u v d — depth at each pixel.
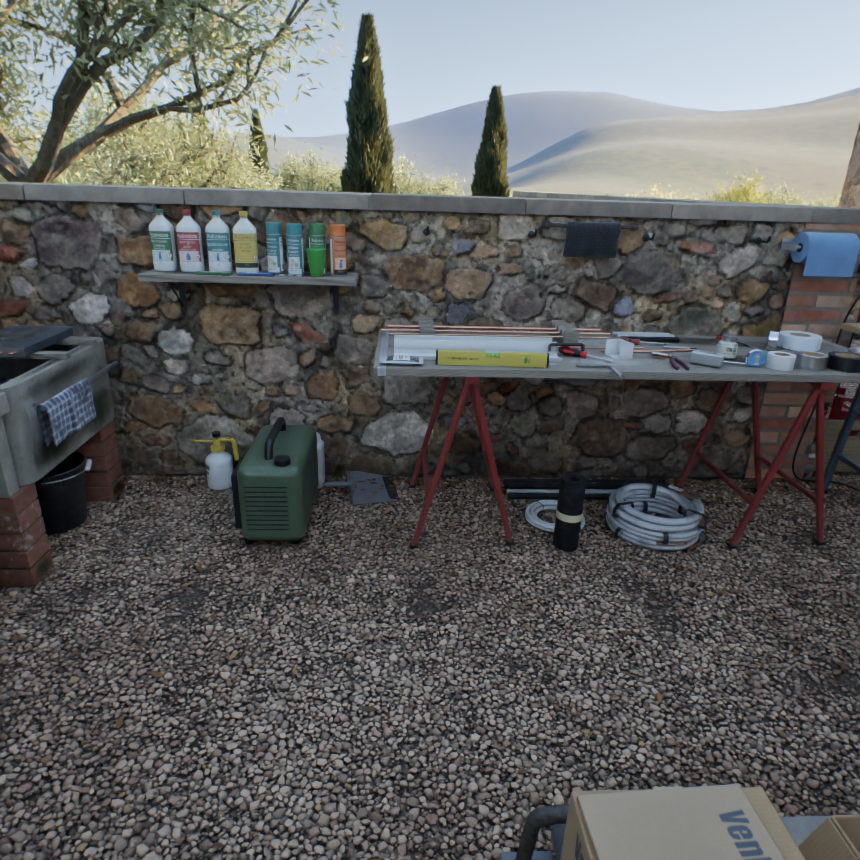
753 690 1.785
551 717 1.671
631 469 3.084
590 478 3.315
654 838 0.907
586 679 1.817
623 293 2.769
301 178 30.791
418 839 1.350
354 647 1.911
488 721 1.657
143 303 2.676
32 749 1.542
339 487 2.899
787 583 2.292
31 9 6.183
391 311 2.747
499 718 1.665
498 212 2.580
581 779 1.509
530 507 2.708
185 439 2.918
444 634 1.986
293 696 1.712
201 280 2.446
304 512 2.377
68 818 1.374
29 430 2.059
